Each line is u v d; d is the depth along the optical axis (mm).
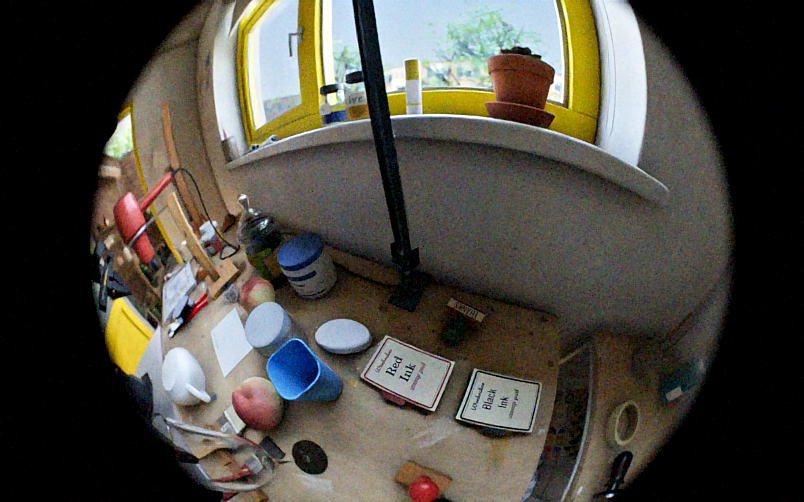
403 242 248
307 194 404
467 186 237
